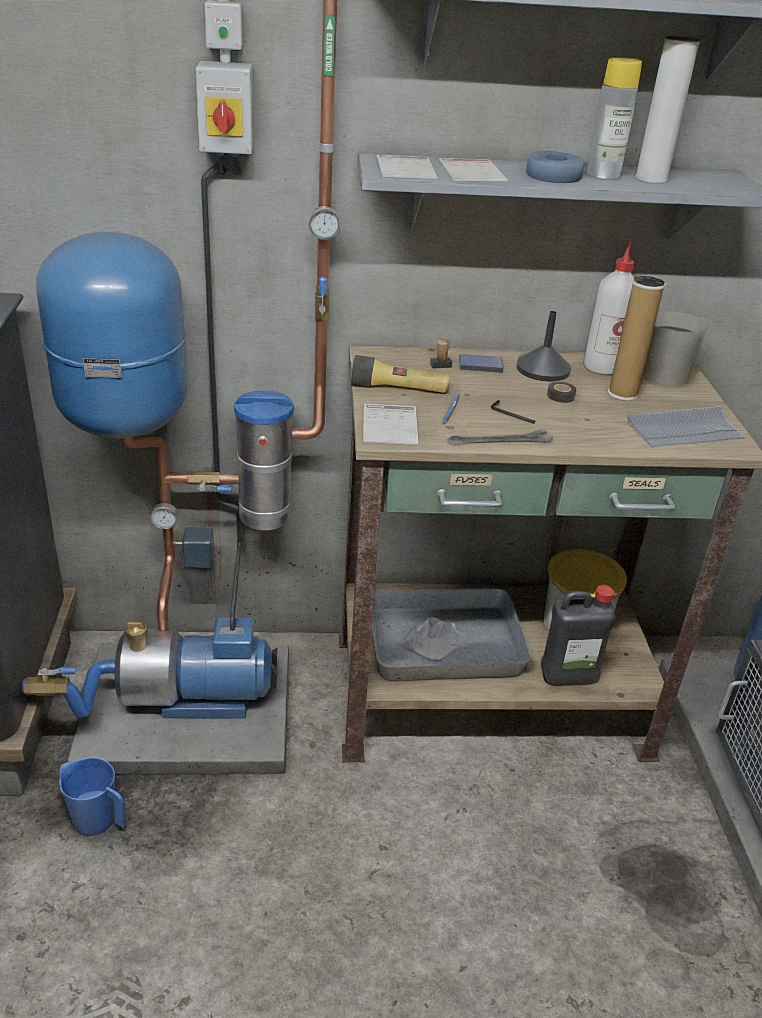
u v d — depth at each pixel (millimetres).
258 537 2424
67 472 2283
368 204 1949
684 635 2077
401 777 2222
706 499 1870
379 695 2163
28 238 1954
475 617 2405
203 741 2213
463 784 2215
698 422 1904
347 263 2019
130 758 2159
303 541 2439
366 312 2085
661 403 1972
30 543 2102
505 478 1817
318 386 2115
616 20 1774
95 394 1839
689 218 1903
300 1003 1766
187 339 2100
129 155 1869
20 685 2046
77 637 2554
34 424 2118
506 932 1910
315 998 1776
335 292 2055
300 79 1805
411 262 2025
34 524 2130
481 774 2243
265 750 2202
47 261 1786
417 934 1895
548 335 2022
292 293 2051
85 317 1747
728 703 2166
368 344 2130
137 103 1815
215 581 2500
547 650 2209
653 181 1822
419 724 2364
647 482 1837
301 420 2233
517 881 2009
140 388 1853
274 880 1977
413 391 1952
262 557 2462
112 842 2031
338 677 2485
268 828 2083
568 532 2466
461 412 1888
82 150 1860
